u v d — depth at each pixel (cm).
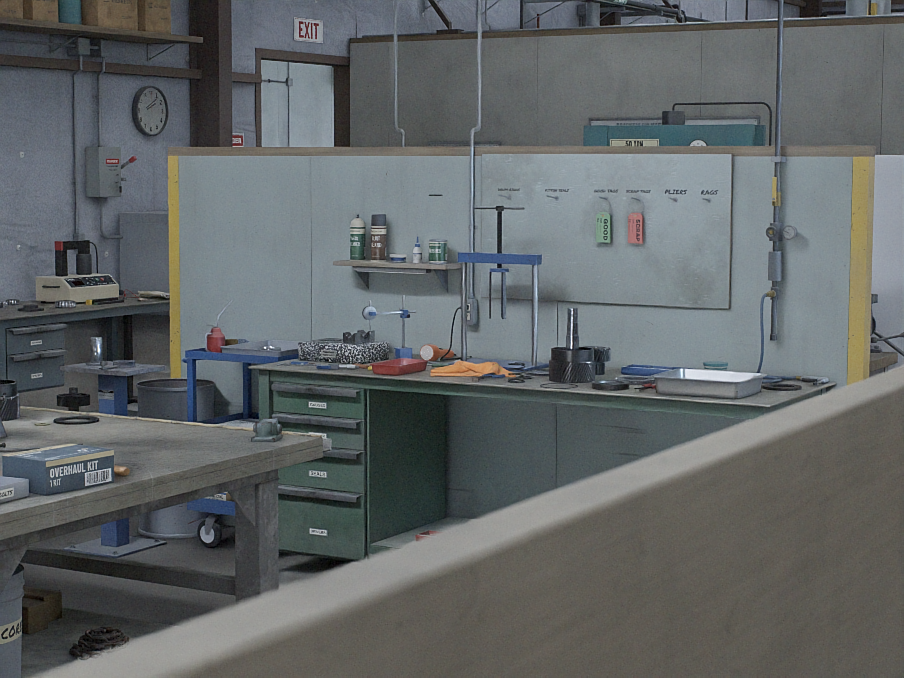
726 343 686.2
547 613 64.5
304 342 730.5
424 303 752.8
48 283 992.1
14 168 1008.6
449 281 745.8
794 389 640.1
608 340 711.3
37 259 1028.2
